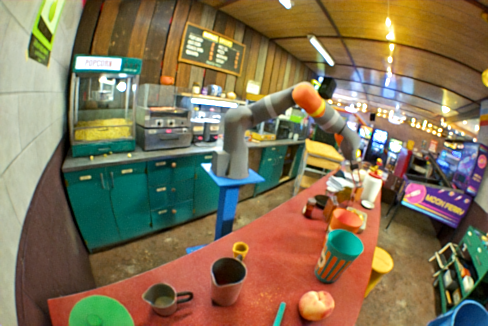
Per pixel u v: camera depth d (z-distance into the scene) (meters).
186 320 0.293
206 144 1.963
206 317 0.314
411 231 2.119
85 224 1.007
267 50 2.824
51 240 0.395
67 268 0.452
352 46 2.107
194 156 1.680
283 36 2.508
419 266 1.314
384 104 5.367
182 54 1.788
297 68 3.692
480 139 1.094
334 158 2.120
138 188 1.331
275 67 3.120
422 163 3.182
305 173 4.375
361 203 1.055
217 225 1.319
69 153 1.023
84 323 0.119
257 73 2.831
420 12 0.671
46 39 0.311
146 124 1.363
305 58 3.409
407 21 0.917
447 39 0.699
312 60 3.418
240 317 0.329
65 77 0.891
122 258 1.200
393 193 3.056
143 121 1.364
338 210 0.634
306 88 0.802
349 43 2.047
